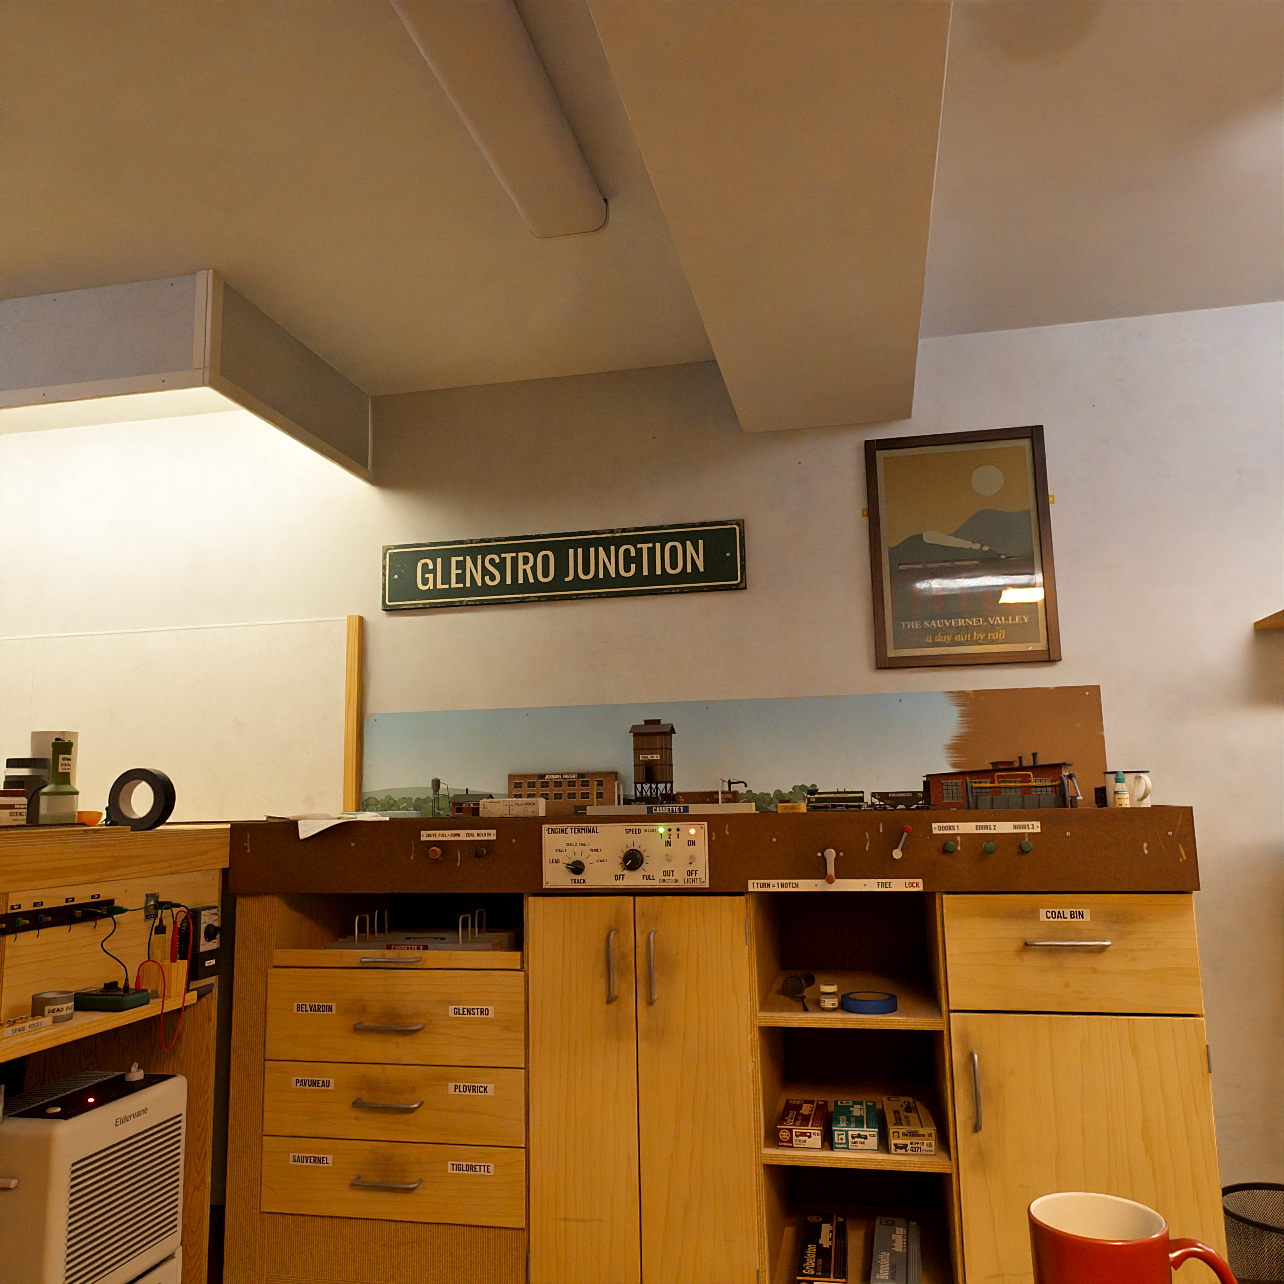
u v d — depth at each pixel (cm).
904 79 149.1
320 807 301.5
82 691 322.9
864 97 152.7
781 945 271.0
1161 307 271.0
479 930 268.4
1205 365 270.6
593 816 247.8
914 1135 207.5
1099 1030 199.4
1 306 253.6
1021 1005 202.8
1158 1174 194.1
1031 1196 197.9
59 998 176.4
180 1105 211.1
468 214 221.5
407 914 292.8
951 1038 204.6
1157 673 262.7
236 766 308.7
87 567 331.3
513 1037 222.0
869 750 273.5
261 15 164.5
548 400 306.9
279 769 305.8
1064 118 193.9
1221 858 254.0
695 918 217.7
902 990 238.2
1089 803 260.9
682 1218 210.1
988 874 205.8
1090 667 266.2
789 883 213.2
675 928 218.3
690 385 298.6
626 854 218.1
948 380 283.7
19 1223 179.5
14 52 171.4
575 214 209.6
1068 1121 198.3
